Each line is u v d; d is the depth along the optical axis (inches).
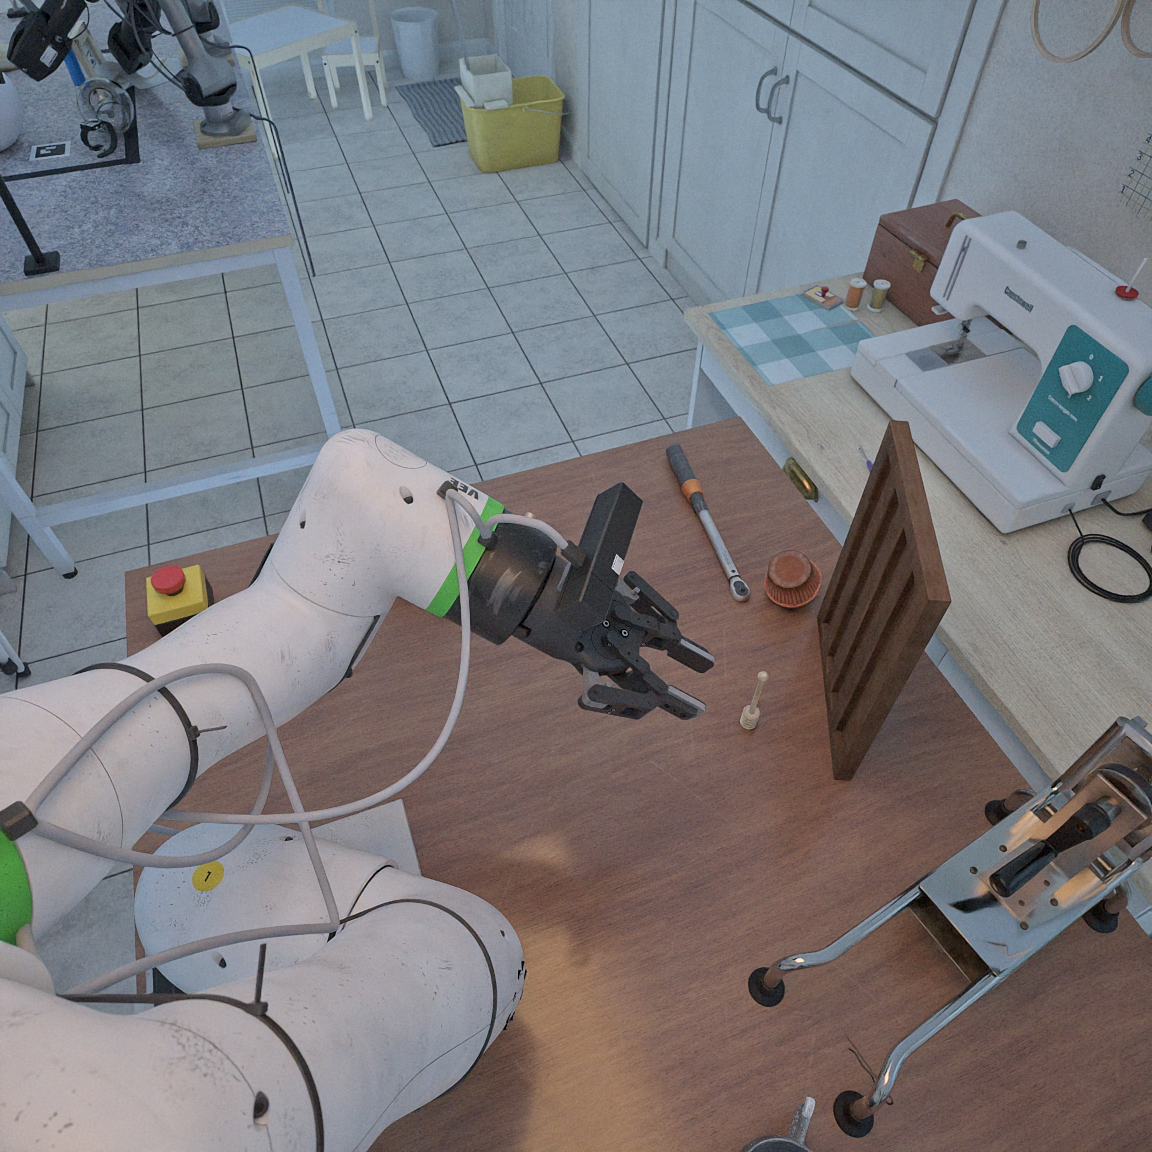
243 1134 10.31
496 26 166.67
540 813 36.78
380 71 155.74
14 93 73.71
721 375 62.01
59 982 59.04
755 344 59.29
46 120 80.38
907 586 30.38
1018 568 45.68
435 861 35.37
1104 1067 30.48
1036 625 43.14
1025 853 29.25
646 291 118.11
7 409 90.75
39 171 73.23
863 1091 29.96
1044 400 45.02
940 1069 30.42
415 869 34.75
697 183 105.30
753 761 38.45
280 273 68.61
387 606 25.96
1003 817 36.20
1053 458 45.49
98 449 95.92
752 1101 29.75
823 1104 29.70
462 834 36.14
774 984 30.90
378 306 115.42
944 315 58.11
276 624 23.26
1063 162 56.77
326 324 112.51
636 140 118.93
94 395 102.39
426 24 161.89
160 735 18.31
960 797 37.33
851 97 73.82
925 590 28.01
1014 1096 29.88
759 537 47.63
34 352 108.16
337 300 116.37
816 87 78.44
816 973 32.53
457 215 132.46
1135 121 51.39
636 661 26.37
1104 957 32.95
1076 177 56.15
